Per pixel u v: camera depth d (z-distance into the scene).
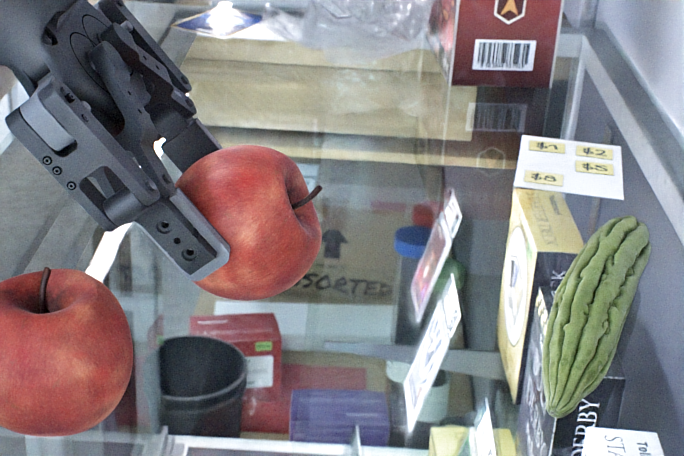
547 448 0.804
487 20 0.897
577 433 0.787
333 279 2.177
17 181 0.721
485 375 1.114
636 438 0.703
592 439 0.699
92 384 0.448
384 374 1.952
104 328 0.453
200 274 0.468
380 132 1.341
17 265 0.621
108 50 0.451
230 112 1.335
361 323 2.038
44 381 0.441
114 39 0.472
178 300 2.464
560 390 0.494
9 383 0.441
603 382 0.766
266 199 0.472
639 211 0.885
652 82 0.944
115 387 0.459
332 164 2.283
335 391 1.680
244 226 0.469
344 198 2.130
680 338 0.761
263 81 1.316
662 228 0.818
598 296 0.532
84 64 0.444
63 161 0.415
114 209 0.426
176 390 1.686
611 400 0.773
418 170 2.277
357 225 2.118
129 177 0.419
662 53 0.920
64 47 0.436
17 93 1.054
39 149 0.413
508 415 1.362
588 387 0.504
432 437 1.195
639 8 1.004
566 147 0.805
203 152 0.528
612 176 0.760
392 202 2.130
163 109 0.524
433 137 1.342
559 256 0.936
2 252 0.633
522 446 0.911
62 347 0.441
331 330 2.010
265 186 0.473
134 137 0.443
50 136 0.411
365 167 2.277
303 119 1.336
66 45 0.439
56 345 0.441
